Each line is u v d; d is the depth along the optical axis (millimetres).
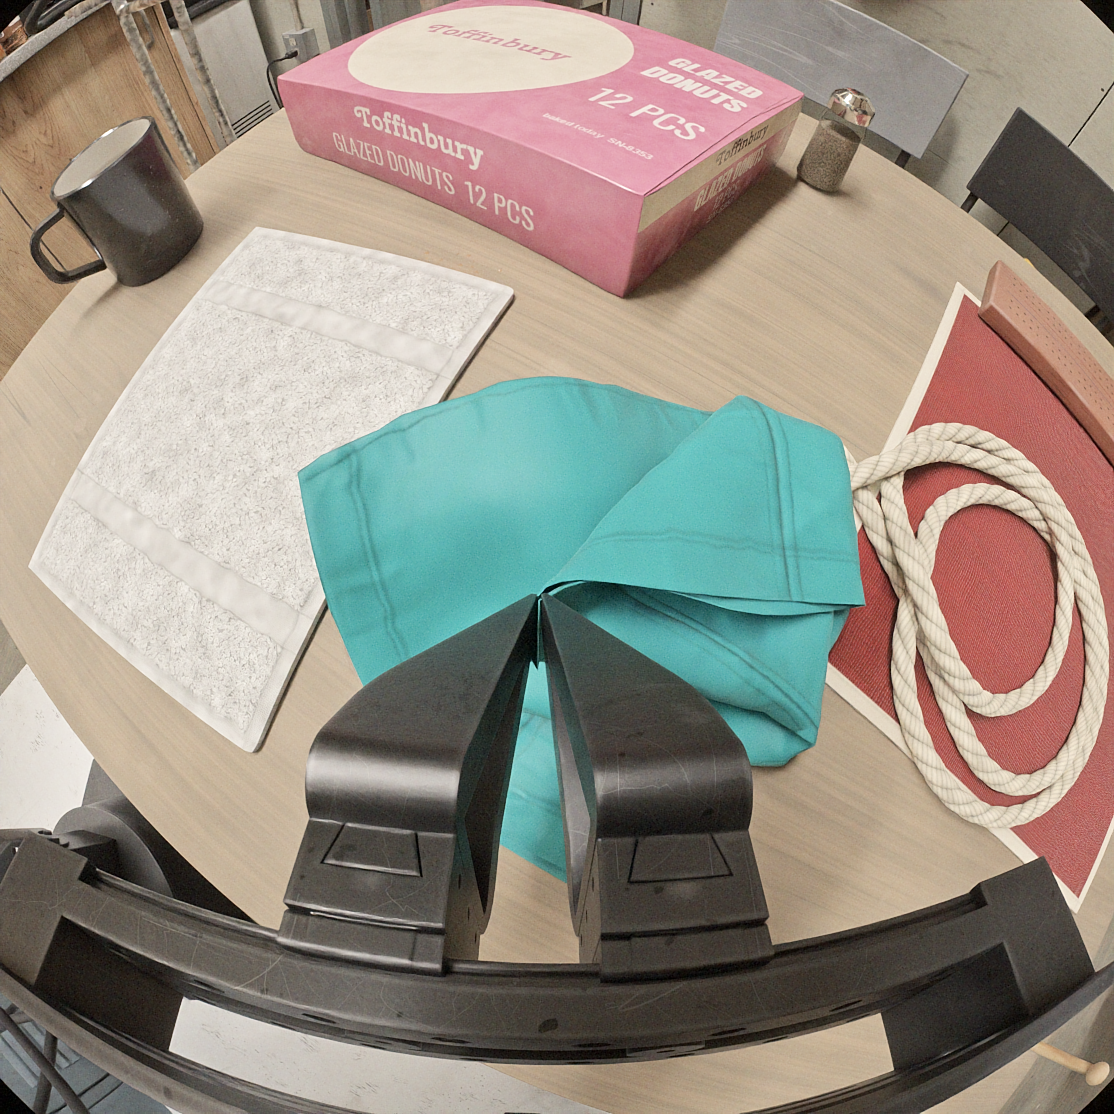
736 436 183
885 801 196
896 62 467
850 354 261
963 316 279
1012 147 465
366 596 173
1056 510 215
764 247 281
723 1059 160
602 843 57
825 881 186
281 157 298
